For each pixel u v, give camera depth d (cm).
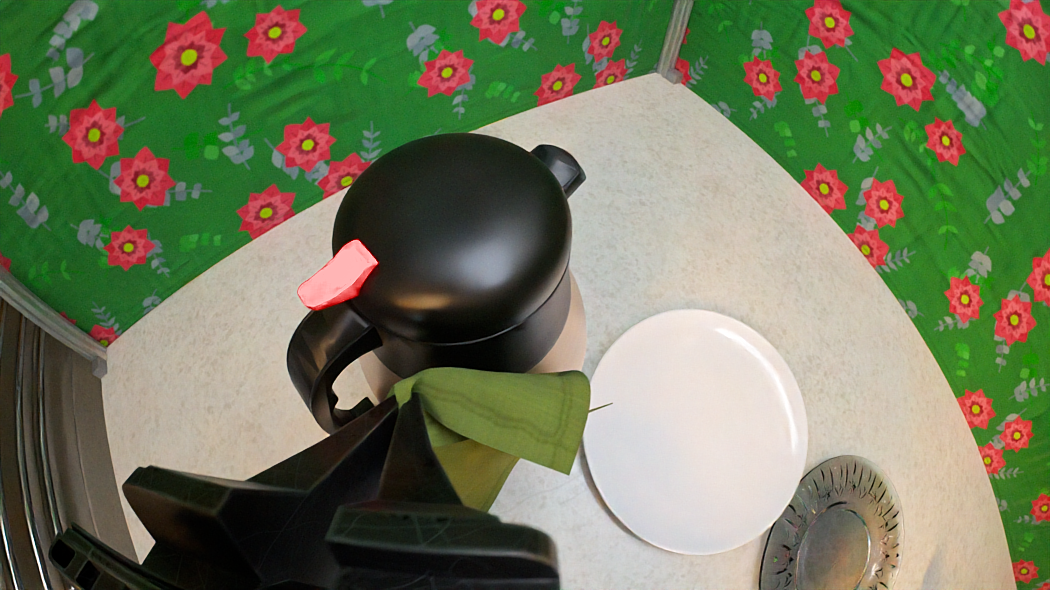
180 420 30.7
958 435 30.2
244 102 27.8
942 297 31.7
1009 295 21.5
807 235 42.3
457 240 13.7
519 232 14.0
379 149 41.9
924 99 23.8
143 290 33.3
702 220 42.3
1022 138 13.6
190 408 31.3
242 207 36.1
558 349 19.9
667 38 49.6
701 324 35.3
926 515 26.4
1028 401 19.8
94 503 44.6
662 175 45.1
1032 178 14.1
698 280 38.8
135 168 24.0
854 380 34.1
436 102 41.1
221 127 28.0
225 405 31.8
